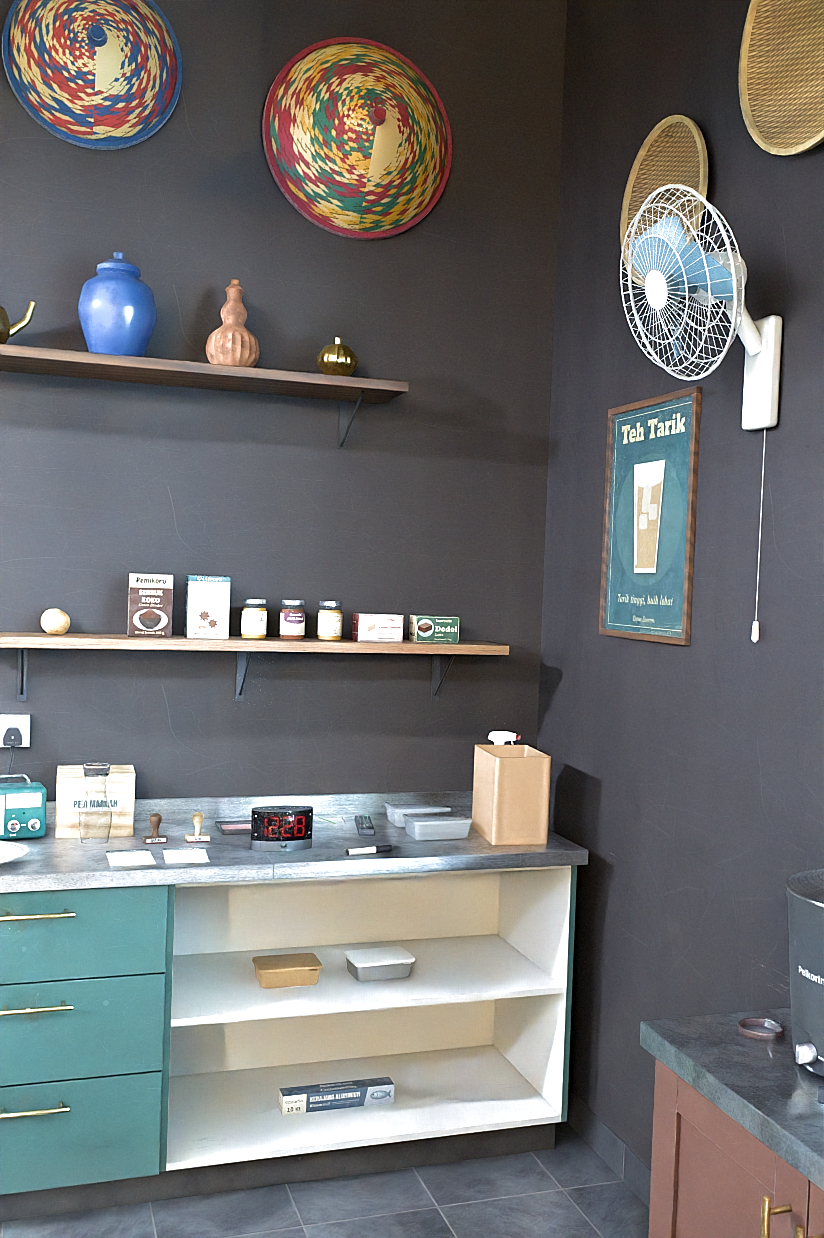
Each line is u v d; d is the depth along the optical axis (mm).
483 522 3601
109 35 3049
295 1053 3470
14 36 3087
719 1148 1752
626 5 3239
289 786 3447
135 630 3158
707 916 2748
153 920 2808
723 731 2701
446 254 3524
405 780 3560
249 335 3172
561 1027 3208
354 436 3461
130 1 3155
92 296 3015
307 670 3448
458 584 3585
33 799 3006
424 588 3551
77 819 3063
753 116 2604
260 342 3361
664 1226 1881
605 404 3300
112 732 3281
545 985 3202
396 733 3544
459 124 3518
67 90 3090
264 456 3379
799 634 2442
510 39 3557
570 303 3533
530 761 3166
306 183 3328
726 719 2691
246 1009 2948
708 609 2773
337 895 3488
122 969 2790
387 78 3333
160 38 3190
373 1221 2855
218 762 3378
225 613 3233
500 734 3529
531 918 3414
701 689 2794
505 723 3655
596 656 3316
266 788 3426
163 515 3297
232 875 2838
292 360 3392
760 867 2554
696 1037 1859
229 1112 3146
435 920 3590
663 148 3014
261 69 3327
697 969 2783
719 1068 1742
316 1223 2838
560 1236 2820
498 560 3623
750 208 2649
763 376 2524
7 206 3133
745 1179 1688
